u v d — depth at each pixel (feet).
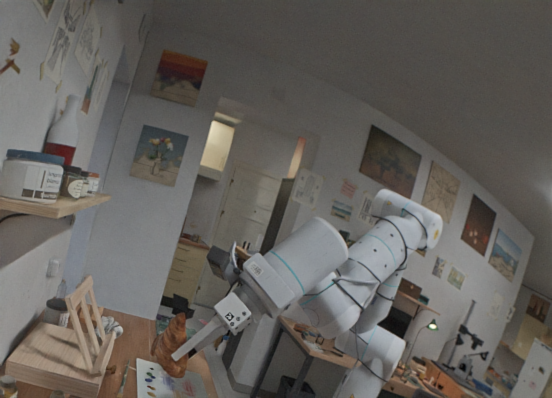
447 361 9.998
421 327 10.050
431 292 9.493
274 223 10.481
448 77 3.758
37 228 3.794
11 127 2.122
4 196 2.043
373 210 2.682
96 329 4.981
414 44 3.438
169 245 9.418
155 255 9.551
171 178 8.558
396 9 2.778
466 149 6.123
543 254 8.623
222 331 2.445
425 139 7.211
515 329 15.389
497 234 8.205
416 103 5.561
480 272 8.961
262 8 4.567
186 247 15.305
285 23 4.858
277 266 2.051
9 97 1.875
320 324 2.424
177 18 6.053
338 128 7.605
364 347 3.303
